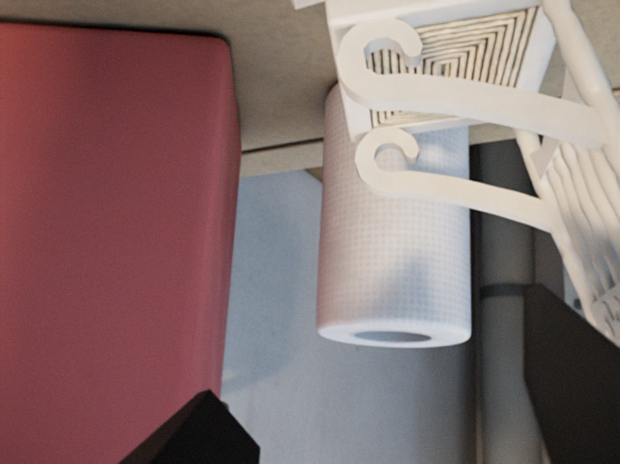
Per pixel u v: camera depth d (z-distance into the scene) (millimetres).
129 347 171
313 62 209
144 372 169
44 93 189
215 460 70
